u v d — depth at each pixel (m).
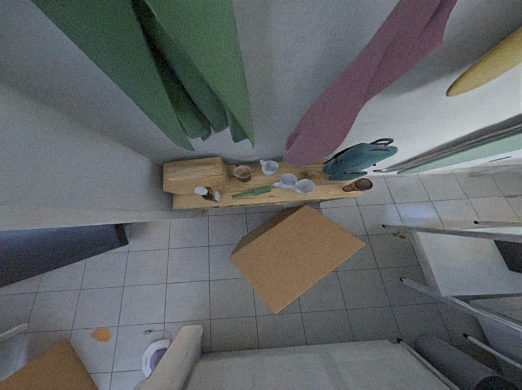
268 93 0.328
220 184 0.578
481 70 0.242
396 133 0.549
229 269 1.006
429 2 0.161
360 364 0.698
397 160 0.881
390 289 0.960
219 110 0.294
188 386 0.649
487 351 0.860
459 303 0.691
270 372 0.684
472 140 0.634
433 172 1.205
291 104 0.366
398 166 0.967
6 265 0.900
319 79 0.301
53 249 0.925
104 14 0.125
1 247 0.932
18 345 0.893
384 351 0.747
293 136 0.479
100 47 0.152
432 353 0.787
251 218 1.109
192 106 0.261
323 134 0.391
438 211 1.109
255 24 0.207
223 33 0.149
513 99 0.402
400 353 0.732
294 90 0.324
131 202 0.509
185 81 0.209
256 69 0.272
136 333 0.905
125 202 0.485
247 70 0.272
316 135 0.407
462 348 0.866
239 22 0.204
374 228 1.077
